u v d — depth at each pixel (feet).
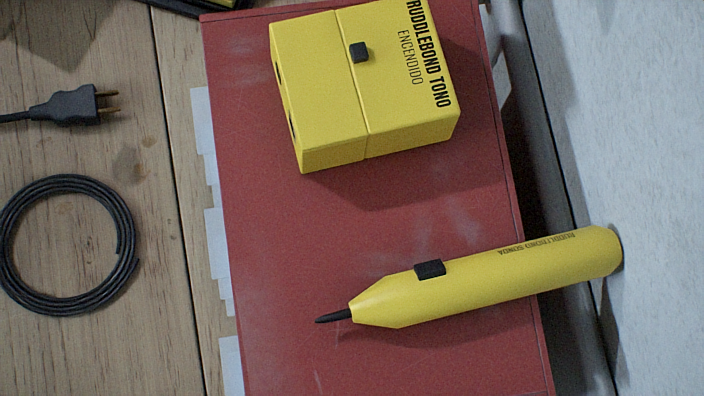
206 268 2.377
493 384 1.695
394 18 1.721
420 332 1.713
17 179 2.414
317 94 1.678
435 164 1.793
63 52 2.505
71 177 2.422
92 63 2.501
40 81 2.482
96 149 2.443
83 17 2.532
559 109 1.913
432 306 1.651
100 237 2.386
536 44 1.988
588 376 1.839
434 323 1.718
